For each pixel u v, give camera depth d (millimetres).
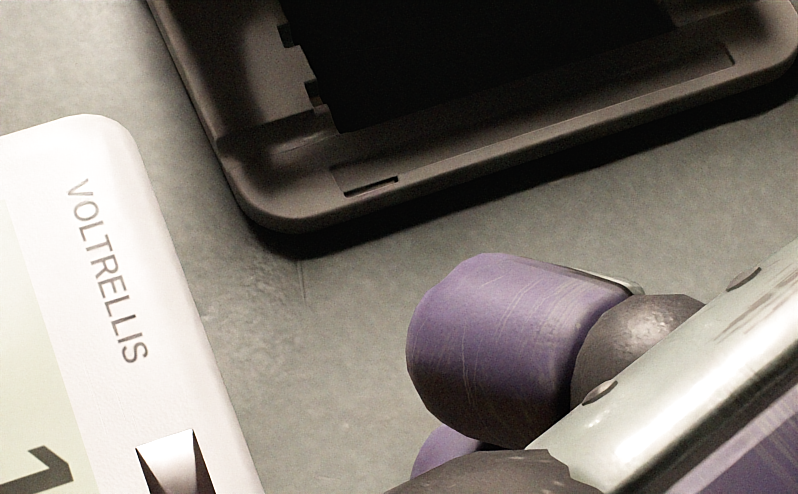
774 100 334
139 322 285
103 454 275
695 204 322
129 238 291
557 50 337
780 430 101
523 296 154
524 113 325
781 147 329
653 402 101
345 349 306
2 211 293
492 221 319
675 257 317
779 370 102
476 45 337
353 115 328
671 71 330
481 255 162
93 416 277
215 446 275
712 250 318
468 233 318
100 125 301
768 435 101
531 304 153
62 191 295
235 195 317
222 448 275
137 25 336
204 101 322
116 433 276
